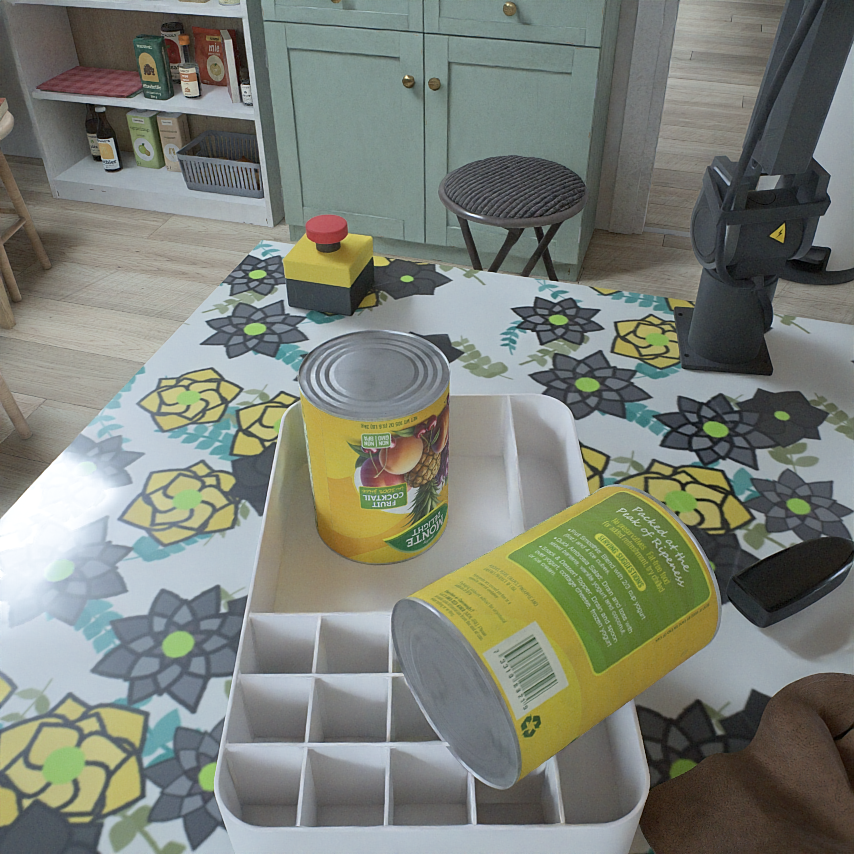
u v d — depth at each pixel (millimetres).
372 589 462
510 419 497
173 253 2573
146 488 673
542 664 292
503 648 290
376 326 847
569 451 500
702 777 483
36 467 1851
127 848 459
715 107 3497
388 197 2428
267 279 918
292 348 819
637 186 2549
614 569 315
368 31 2152
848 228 2354
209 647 559
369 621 394
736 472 684
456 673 305
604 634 304
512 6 1990
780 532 634
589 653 300
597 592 309
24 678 541
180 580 602
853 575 602
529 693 288
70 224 2727
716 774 479
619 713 374
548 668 293
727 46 4141
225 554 621
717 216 686
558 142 2192
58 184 2835
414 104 2233
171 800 480
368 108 2284
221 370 792
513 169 1880
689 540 329
